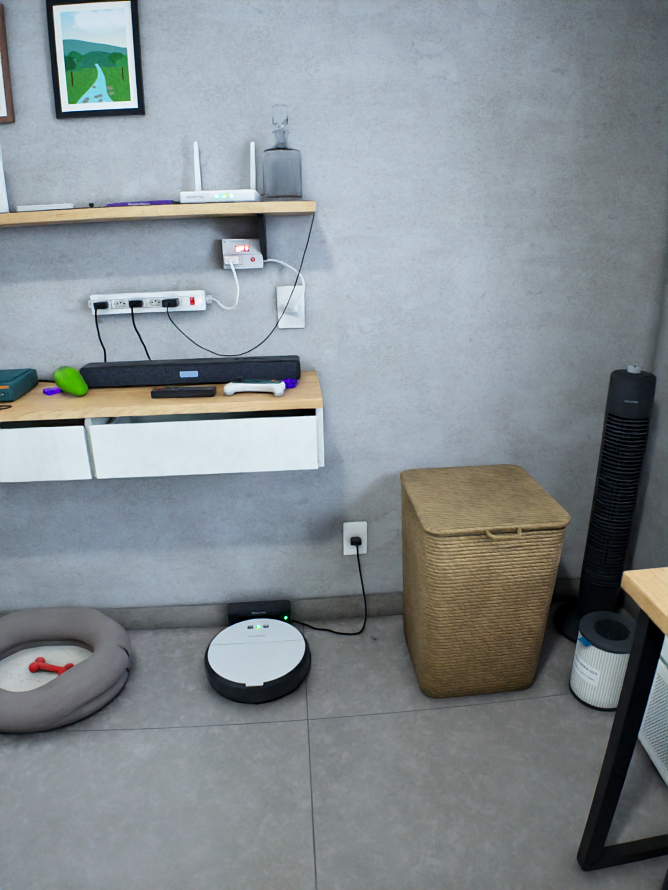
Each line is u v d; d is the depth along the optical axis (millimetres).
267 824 1295
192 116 1498
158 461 1463
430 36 1480
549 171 1622
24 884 1127
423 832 1268
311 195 1592
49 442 1421
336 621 2036
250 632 1853
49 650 1812
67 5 1370
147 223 1578
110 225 1570
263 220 1454
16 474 1441
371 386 1789
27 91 1436
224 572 1959
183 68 1457
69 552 1885
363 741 1530
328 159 1565
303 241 1631
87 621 1795
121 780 1405
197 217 1553
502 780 1394
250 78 1480
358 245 1648
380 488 1906
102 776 1414
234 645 1793
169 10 1406
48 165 1503
